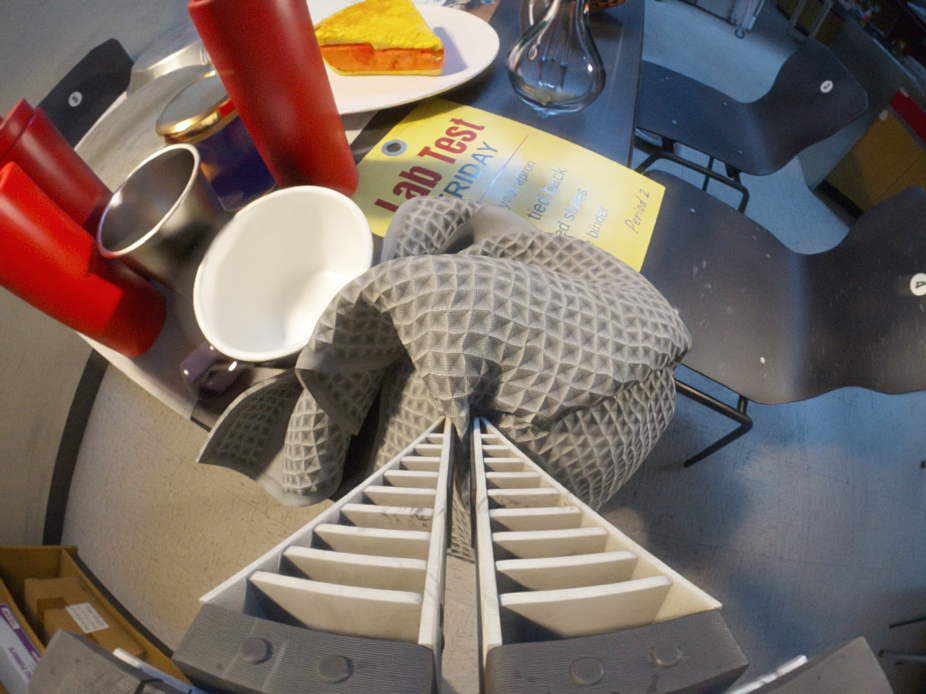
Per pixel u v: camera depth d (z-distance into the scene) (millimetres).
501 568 57
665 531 839
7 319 497
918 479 810
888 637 561
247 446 178
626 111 282
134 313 178
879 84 617
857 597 686
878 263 372
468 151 254
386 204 236
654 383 159
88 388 880
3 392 506
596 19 360
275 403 185
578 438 134
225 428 160
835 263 478
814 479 862
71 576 619
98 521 779
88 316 144
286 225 191
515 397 121
